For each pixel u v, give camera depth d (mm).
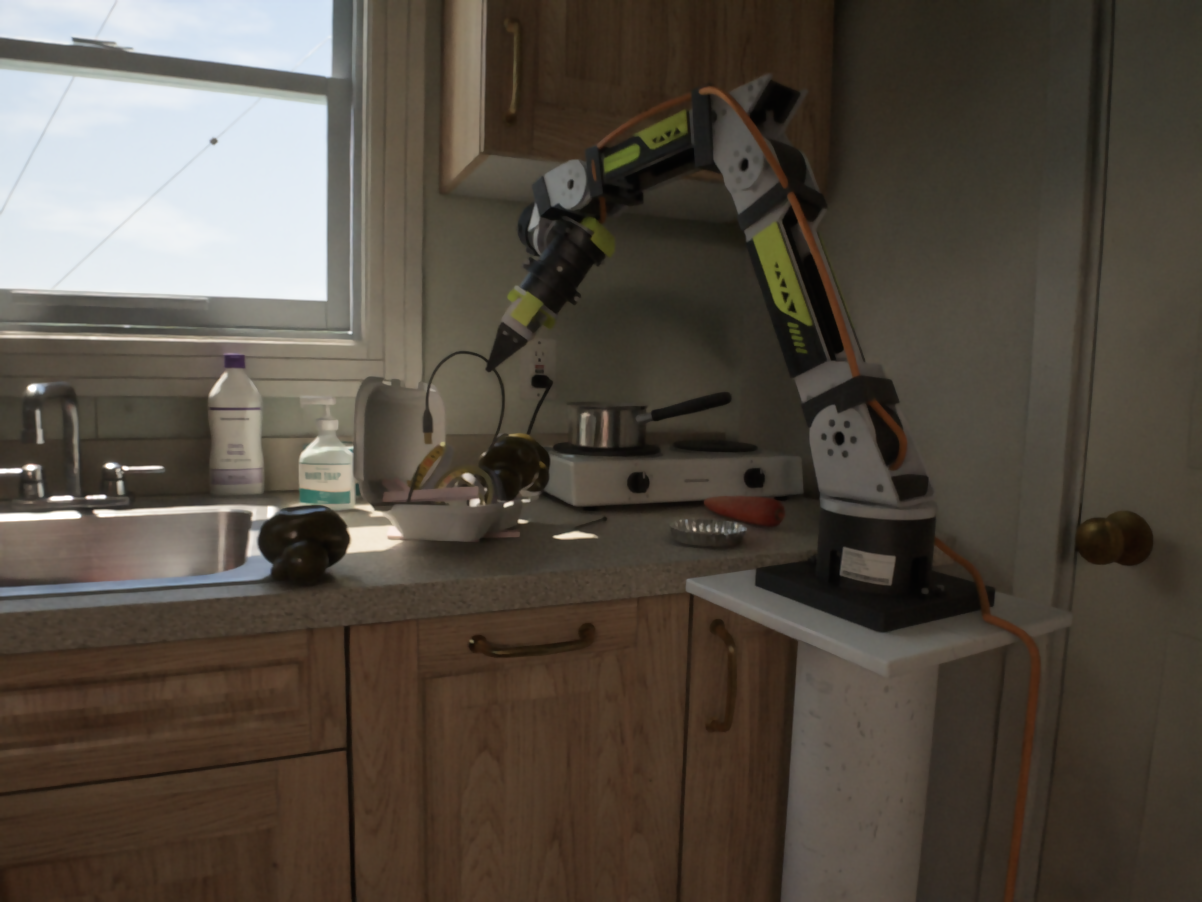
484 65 1052
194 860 763
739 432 1628
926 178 1142
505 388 1431
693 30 1163
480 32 1065
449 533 889
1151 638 847
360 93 1325
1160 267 831
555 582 835
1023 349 998
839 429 638
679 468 1235
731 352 1607
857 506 616
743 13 1192
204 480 1236
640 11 1127
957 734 1105
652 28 1137
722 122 712
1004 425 1028
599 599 857
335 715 799
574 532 1031
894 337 1212
